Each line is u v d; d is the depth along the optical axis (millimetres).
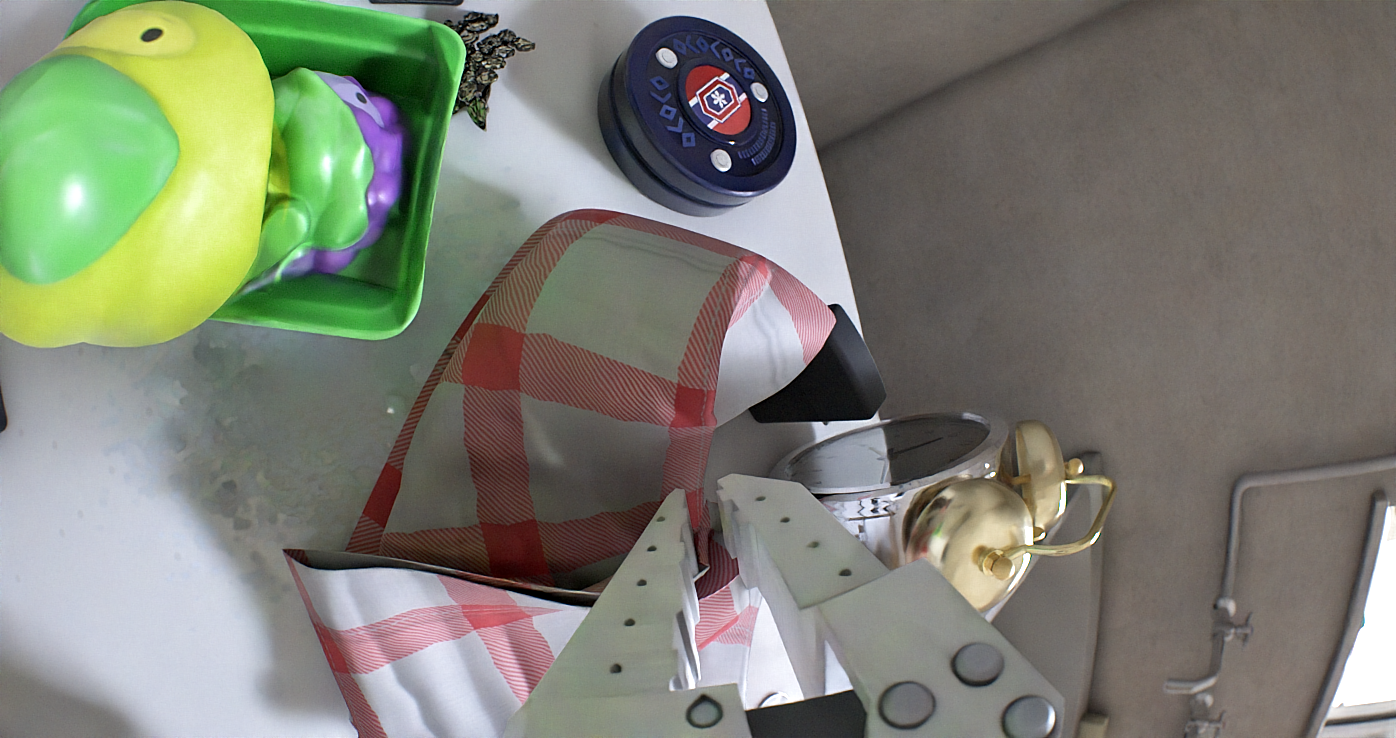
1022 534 114
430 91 113
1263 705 341
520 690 124
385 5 142
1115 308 638
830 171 1072
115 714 62
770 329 130
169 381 97
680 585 89
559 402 127
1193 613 514
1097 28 548
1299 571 347
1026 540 114
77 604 65
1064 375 730
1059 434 747
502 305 127
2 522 52
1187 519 544
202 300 54
